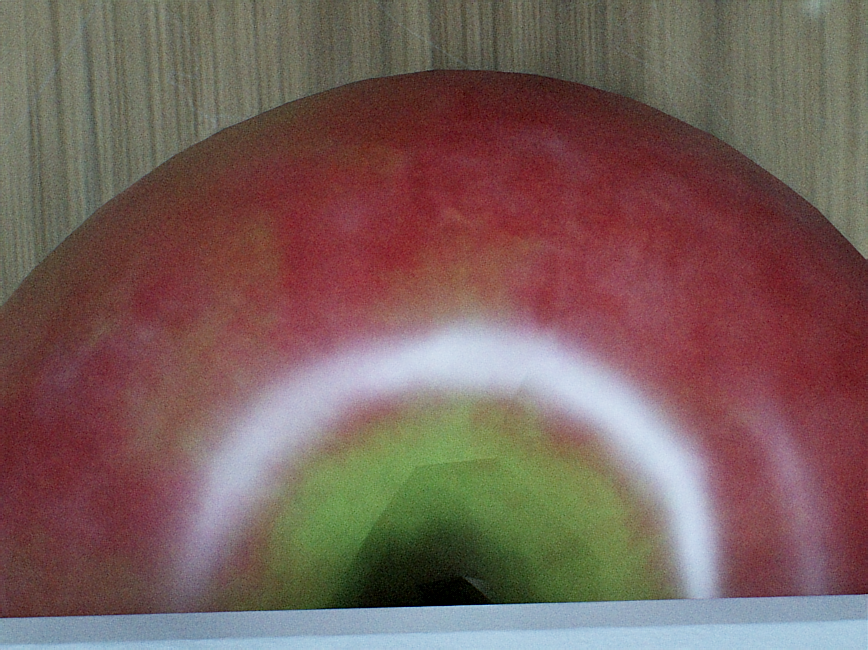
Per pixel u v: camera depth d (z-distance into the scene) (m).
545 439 0.130
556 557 0.132
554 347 0.130
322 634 0.098
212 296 0.131
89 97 0.180
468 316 0.130
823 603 0.103
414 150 0.137
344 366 0.129
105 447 0.129
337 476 0.129
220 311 0.130
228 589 0.127
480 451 0.131
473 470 0.131
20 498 0.131
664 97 0.193
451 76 0.147
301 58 0.184
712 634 0.098
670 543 0.129
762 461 0.131
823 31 0.196
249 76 0.183
